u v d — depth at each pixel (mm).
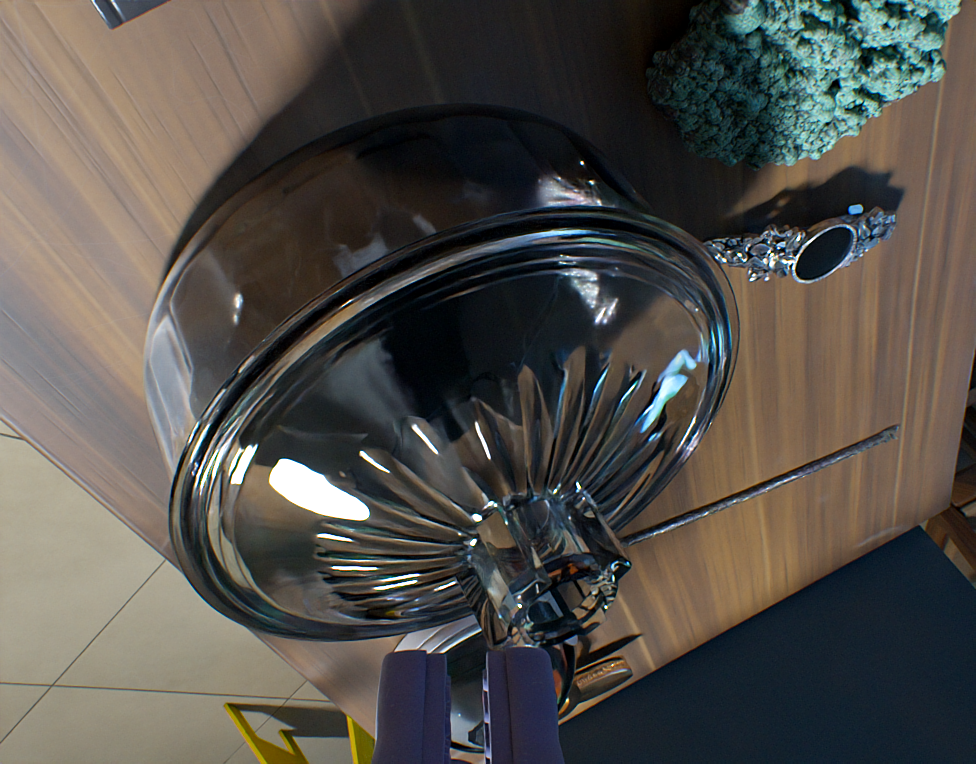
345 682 485
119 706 2336
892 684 596
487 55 282
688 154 339
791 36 296
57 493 1815
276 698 2595
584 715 629
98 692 2267
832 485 551
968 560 2276
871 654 607
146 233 277
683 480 484
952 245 439
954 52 357
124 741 2442
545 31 284
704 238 371
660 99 298
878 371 487
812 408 486
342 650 464
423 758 165
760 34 289
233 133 267
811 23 293
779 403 471
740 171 354
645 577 538
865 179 385
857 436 524
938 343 492
